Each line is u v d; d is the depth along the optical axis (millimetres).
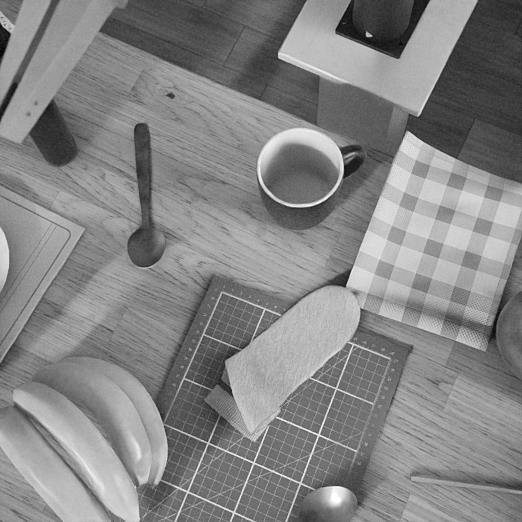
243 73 1861
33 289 952
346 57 998
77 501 806
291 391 901
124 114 1021
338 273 948
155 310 943
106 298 949
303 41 1007
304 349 916
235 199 981
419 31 1005
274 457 884
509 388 901
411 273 938
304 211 889
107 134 1014
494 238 947
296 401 901
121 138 1011
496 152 1777
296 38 1009
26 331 941
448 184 968
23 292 951
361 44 1002
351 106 1112
